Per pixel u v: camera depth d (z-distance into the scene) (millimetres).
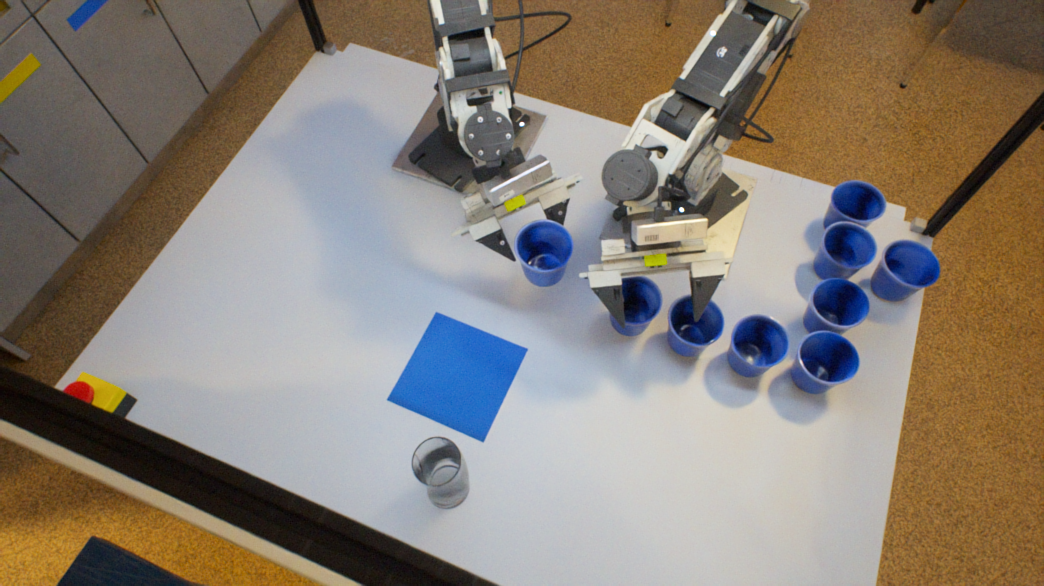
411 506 985
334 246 1194
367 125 1323
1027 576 1597
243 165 1281
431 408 1051
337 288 1155
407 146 1283
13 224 1734
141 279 1169
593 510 978
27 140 1692
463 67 902
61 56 1699
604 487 993
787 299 1132
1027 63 2347
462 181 1231
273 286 1158
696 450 1017
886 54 2380
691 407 1048
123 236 2074
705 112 885
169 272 1174
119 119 1916
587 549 954
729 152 2191
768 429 1030
